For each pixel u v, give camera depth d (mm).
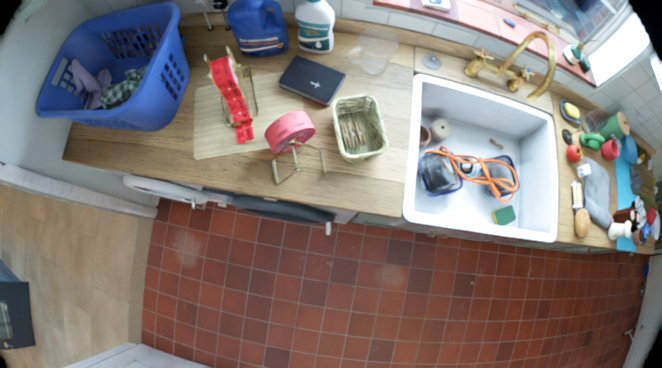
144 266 1655
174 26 618
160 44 600
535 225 903
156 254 1669
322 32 773
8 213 1702
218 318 1608
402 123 845
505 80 879
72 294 1602
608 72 627
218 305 1622
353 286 1647
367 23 836
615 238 738
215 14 853
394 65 879
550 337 1553
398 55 887
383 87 865
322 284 1647
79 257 1654
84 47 726
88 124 806
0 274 1242
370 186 813
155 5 629
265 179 816
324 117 847
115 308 1599
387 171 820
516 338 1567
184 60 791
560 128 852
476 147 1079
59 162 841
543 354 1530
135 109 631
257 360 1566
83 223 1698
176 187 1128
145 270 1651
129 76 781
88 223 1698
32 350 1457
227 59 682
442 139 1038
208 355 1565
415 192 1049
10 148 535
